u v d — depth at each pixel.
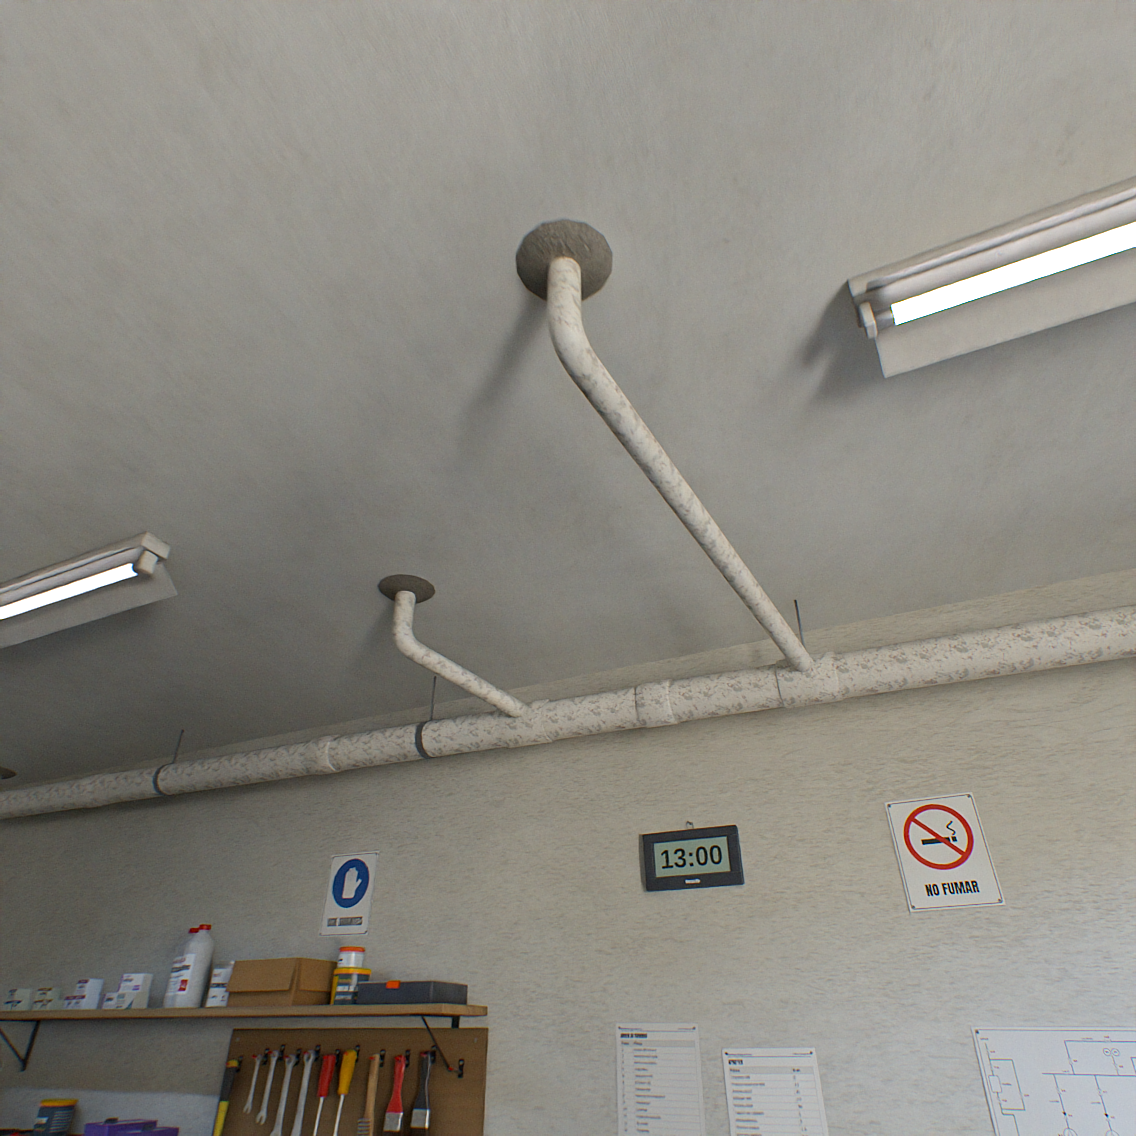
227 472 1.580
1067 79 0.931
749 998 1.806
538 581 1.950
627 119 0.973
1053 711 1.812
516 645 2.266
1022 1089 1.517
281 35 0.893
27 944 2.992
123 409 1.423
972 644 1.724
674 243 1.124
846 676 1.821
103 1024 2.631
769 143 0.998
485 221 1.094
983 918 1.680
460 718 2.279
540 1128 1.870
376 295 1.204
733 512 1.694
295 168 1.029
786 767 2.025
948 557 1.847
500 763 2.427
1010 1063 1.543
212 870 2.750
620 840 2.131
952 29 0.885
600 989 1.964
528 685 2.520
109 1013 2.358
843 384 1.363
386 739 2.351
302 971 2.156
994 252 1.087
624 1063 1.855
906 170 1.028
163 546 1.789
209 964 2.428
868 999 1.702
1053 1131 1.469
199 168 1.029
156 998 2.584
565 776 2.303
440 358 1.314
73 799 2.916
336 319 1.244
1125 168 1.025
